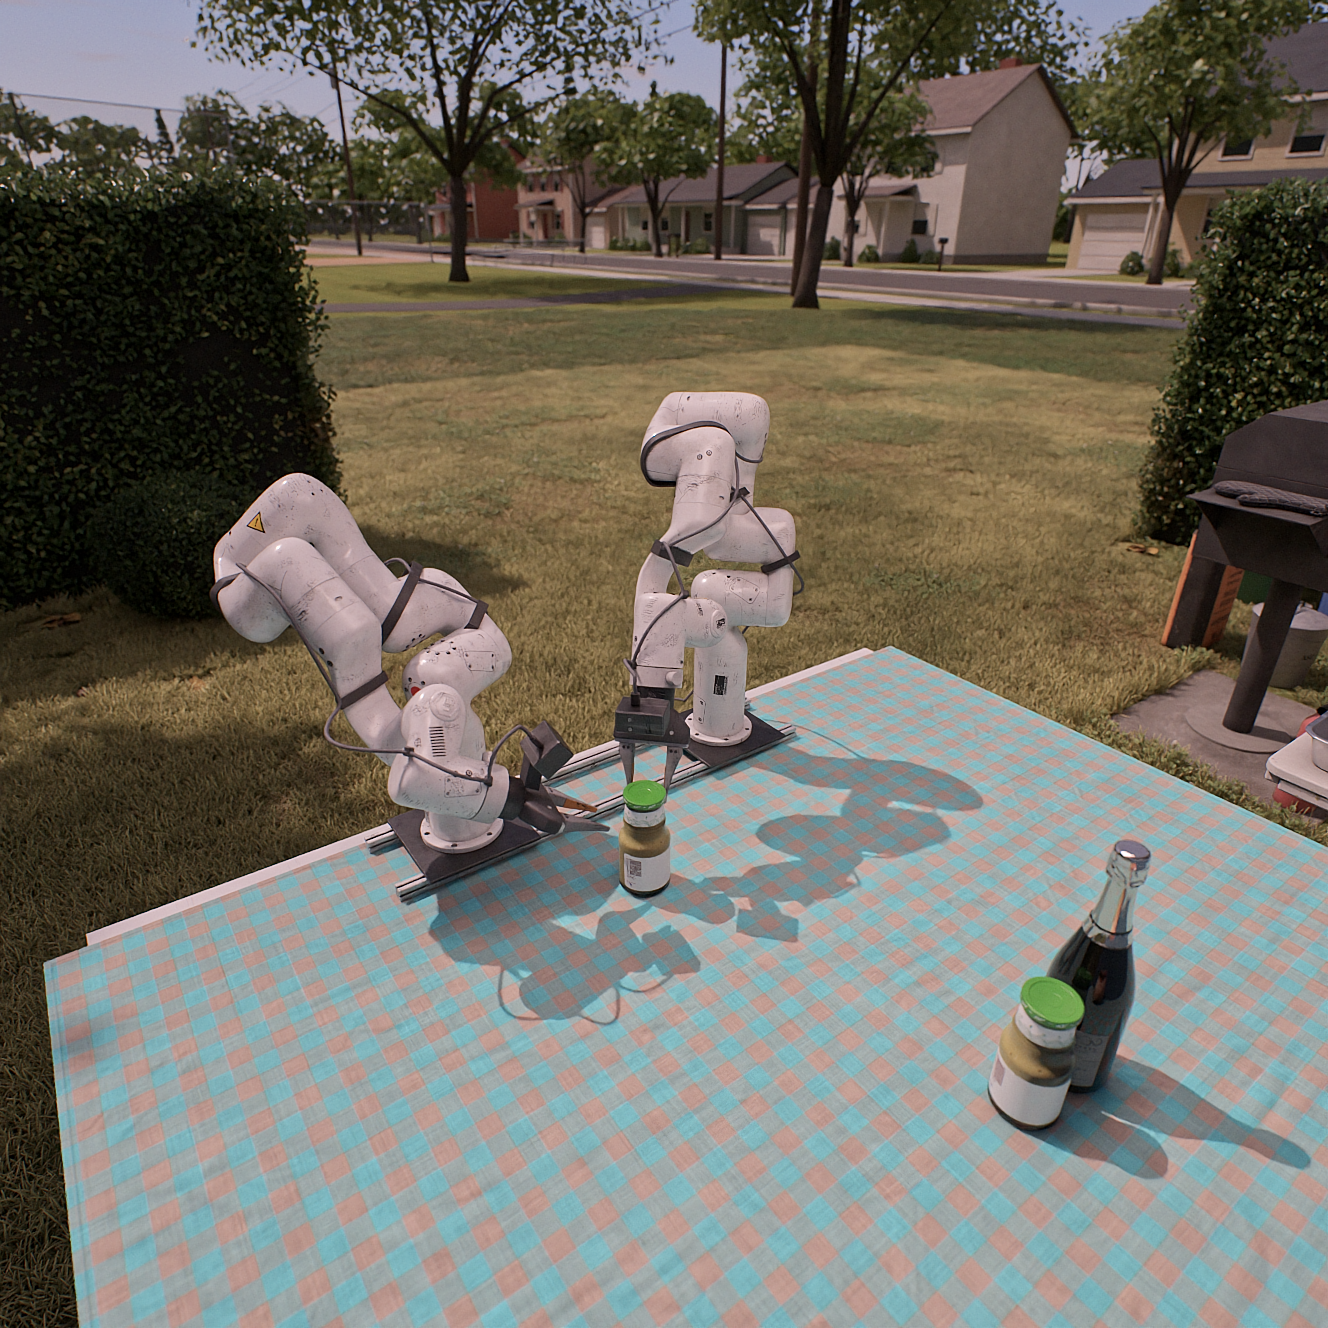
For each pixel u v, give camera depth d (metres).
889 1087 0.967
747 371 10.293
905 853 1.330
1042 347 12.578
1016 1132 0.920
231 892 1.241
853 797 1.460
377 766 2.700
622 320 15.643
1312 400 4.021
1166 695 3.233
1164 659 3.438
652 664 1.189
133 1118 0.927
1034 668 3.353
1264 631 2.821
